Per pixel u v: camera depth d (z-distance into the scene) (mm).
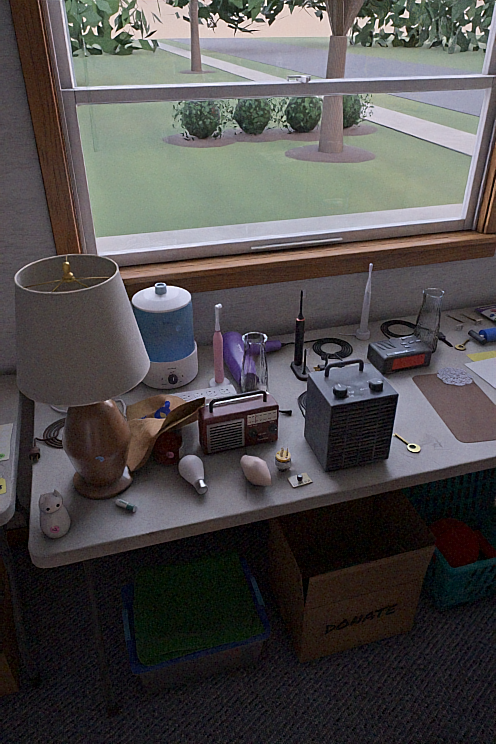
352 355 1856
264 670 1724
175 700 1649
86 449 1227
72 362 1057
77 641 1804
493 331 1913
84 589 1966
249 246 1849
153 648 1537
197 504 1296
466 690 1674
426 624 1854
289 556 1623
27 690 1674
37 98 1417
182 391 1680
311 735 1570
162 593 1713
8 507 1295
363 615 1708
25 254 1616
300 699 1652
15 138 1462
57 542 1203
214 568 1789
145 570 1736
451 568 1702
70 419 1227
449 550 1914
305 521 1899
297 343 1735
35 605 1913
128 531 1229
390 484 1371
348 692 1669
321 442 1365
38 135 1459
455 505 2158
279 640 1807
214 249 1820
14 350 1752
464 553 1909
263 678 1704
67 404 1087
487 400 1639
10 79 1394
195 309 1858
